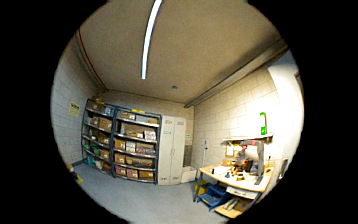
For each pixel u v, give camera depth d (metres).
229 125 1.375
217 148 1.493
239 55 0.770
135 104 2.219
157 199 0.755
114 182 0.812
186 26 0.574
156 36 0.712
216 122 1.747
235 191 0.327
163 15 0.435
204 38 0.696
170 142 1.786
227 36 0.572
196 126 2.511
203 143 1.988
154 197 0.804
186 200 0.784
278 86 0.286
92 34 0.297
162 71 1.370
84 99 1.127
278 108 0.466
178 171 1.606
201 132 2.199
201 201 0.697
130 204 0.373
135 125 2.059
